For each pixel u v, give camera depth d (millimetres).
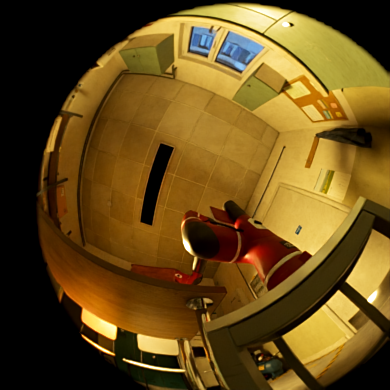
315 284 99
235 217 550
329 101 785
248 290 1744
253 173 2381
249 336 81
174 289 254
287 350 171
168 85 1227
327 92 375
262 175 2417
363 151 763
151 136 1509
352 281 625
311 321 747
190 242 359
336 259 106
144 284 218
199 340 714
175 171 1875
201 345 662
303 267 122
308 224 1281
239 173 2284
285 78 811
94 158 1099
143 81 967
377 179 620
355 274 629
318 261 117
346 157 970
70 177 636
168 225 2123
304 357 473
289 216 1571
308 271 115
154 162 1665
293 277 119
